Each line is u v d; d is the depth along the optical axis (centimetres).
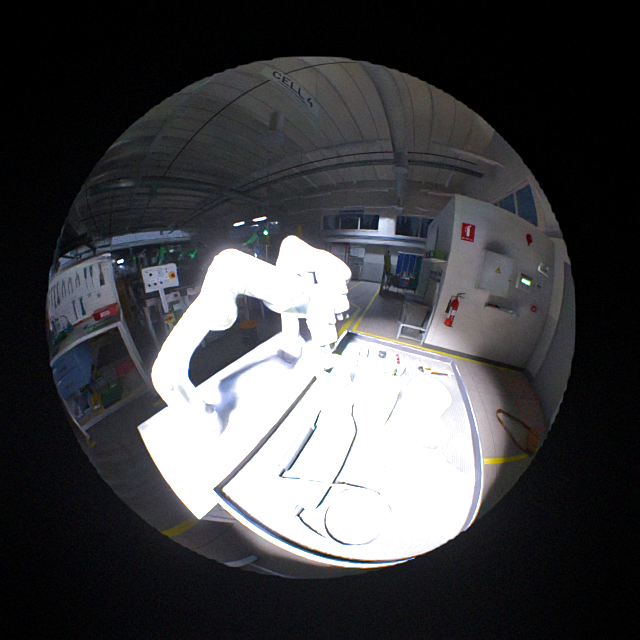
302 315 42.4
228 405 46.0
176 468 22.6
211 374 152.2
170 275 112.6
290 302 33.2
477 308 161.9
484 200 259.2
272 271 29.1
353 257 840.3
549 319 74.5
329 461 20.3
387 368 44.2
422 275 336.9
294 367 67.4
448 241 169.6
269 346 81.9
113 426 58.0
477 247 138.8
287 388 55.9
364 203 704.0
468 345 181.4
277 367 66.7
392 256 735.3
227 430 37.6
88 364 55.5
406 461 18.4
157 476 45.9
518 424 58.9
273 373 63.0
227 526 34.0
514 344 134.0
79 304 53.2
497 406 94.7
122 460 37.4
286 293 31.1
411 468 16.2
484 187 234.1
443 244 192.3
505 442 53.1
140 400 97.7
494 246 123.4
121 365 87.4
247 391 52.8
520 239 91.9
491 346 159.7
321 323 36.6
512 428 60.5
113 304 85.9
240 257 25.2
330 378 40.7
